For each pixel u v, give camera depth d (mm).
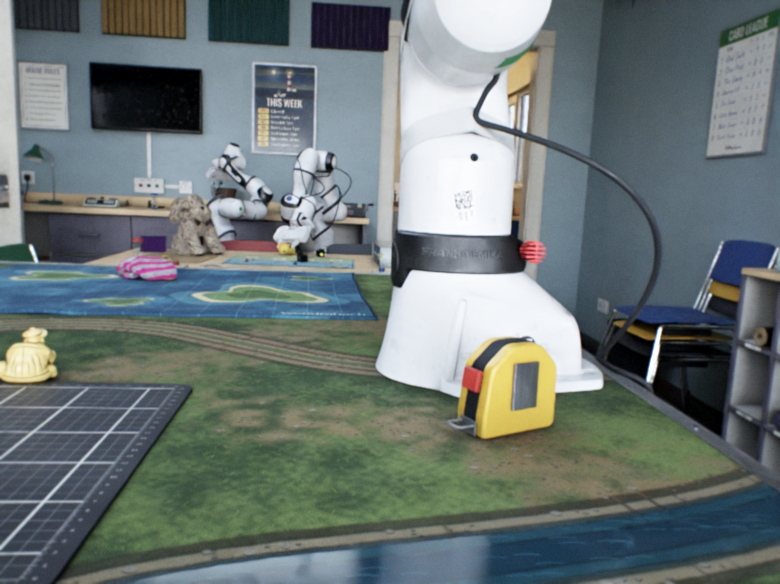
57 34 4326
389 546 322
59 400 506
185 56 4413
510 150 592
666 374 3579
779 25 2729
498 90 626
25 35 4311
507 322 588
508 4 479
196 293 1026
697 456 454
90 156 4465
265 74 4460
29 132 4408
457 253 573
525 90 6609
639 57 4012
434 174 574
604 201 4464
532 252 599
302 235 3108
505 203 592
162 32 4341
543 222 4805
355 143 4599
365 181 4648
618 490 395
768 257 2686
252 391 555
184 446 433
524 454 444
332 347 722
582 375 616
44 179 4464
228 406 515
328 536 329
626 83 4181
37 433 439
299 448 438
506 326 588
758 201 2849
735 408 2334
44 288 1013
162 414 484
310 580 291
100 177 4492
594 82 4672
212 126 4500
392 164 4620
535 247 599
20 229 2931
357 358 679
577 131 4718
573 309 4932
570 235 4838
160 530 328
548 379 488
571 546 329
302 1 4420
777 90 2749
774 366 2146
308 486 383
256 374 606
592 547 329
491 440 467
